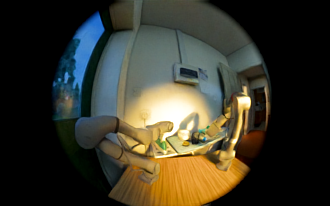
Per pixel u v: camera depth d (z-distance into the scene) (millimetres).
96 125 119
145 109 773
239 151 981
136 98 757
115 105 476
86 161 240
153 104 797
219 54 1283
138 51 793
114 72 486
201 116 947
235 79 1111
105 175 362
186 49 986
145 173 283
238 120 220
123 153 185
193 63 988
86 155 267
